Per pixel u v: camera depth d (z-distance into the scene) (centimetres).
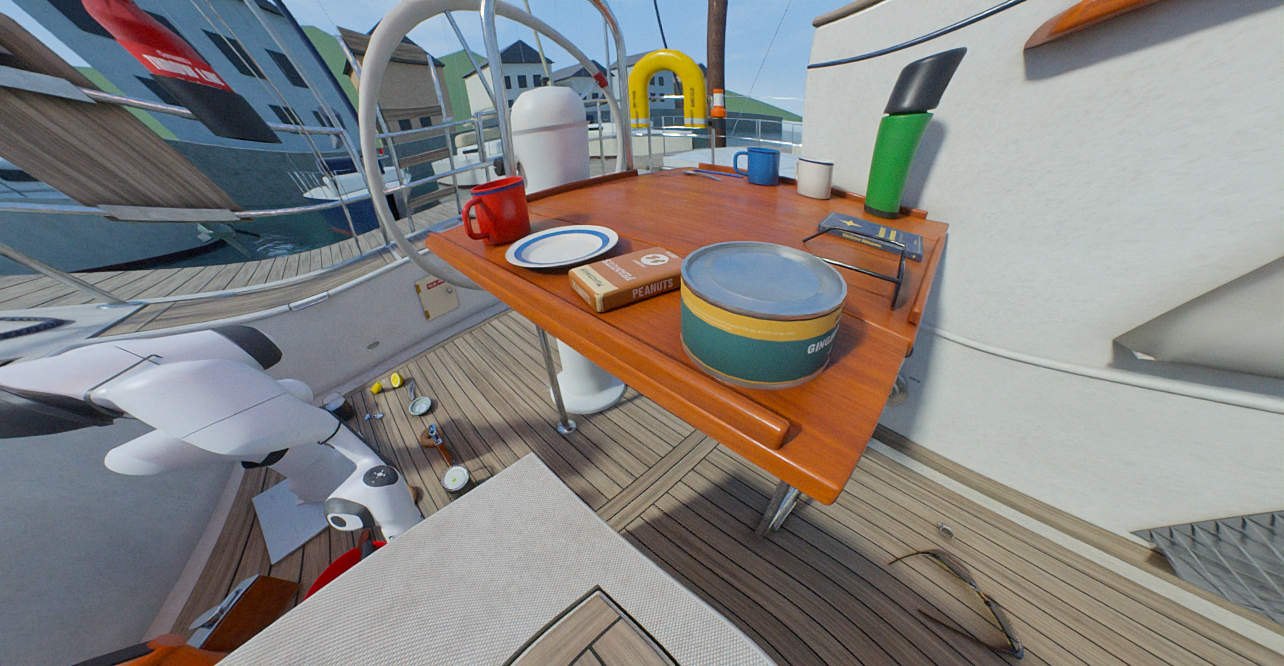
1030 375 63.1
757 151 73.6
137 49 98.4
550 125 72.3
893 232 48.7
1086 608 64.9
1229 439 55.7
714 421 22.3
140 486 83.3
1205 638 64.2
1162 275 51.0
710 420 22.5
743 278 25.0
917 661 57.2
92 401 45.7
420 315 158.8
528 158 77.3
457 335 164.7
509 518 45.7
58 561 69.6
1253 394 52.8
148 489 83.9
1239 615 65.9
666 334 29.7
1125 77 46.8
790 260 27.3
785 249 28.9
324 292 122.0
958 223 60.2
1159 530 64.8
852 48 59.6
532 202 72.4
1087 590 66.9
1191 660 61.9
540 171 79.0
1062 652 60.1
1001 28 49.8
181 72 100.9
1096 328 55.9
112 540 75.2
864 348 26.6
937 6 52.3
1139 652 61.5
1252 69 43.9
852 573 68.5
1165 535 64.8
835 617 62.0
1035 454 68.8
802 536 78.6
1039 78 49.4
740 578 71.9
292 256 453.1
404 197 167.7
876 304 32.2
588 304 34.4
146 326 102.8
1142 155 47.9
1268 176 45.6
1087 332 56.5
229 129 106.4
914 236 47.6
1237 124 45.1
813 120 71.4
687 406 23.6
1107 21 46.3
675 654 30.6
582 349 30.6
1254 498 57.8
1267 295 46.1
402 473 99.1
